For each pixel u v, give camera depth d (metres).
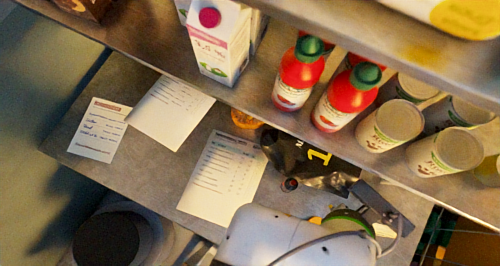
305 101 0.628
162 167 1.106
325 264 0.482
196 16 0.493
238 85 0.676
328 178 1.089
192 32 0.523
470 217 0.620
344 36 0.306
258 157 1.119
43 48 0.975
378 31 0.307
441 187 0.629
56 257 1.775
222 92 0.671
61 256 1.825
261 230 0.522
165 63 0.685
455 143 0.543
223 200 1.078
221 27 0.488
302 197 1.089
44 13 0.710
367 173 1.116
